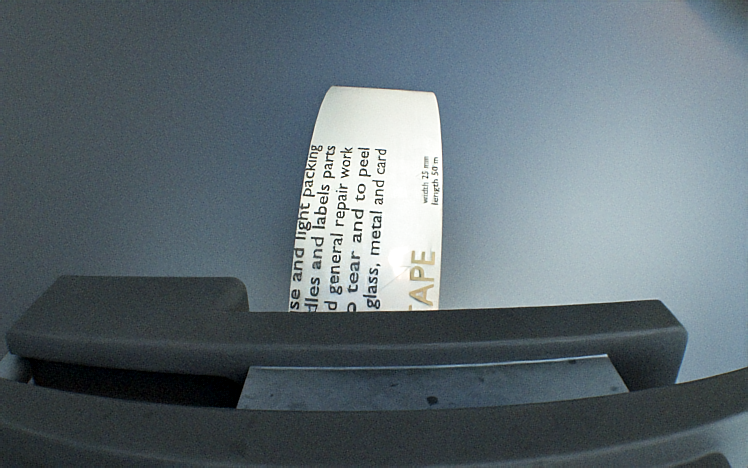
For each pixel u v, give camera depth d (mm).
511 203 191
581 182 190
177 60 190
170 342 53
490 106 188
